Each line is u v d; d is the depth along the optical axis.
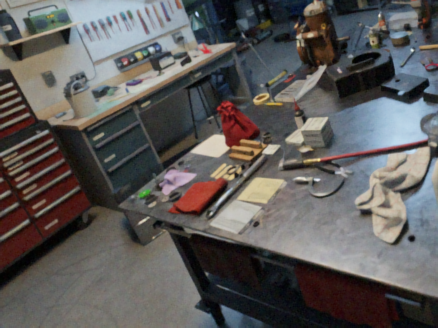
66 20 3.307
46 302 2.421
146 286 2.337
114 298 2.310
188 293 2.204
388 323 1.115
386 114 1.822
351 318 1.188
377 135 1.662
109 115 3.129
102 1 3.743
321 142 1.676
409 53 2.548
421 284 0.944
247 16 9.210
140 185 2.859
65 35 3.425
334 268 1.059
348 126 1.805
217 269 1.499
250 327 1.903
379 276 0.995
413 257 1.024
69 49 3.475
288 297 1.684
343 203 1.299
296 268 1.234
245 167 1.683
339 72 2.183
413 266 0.998
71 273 2.624
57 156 2.929
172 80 3.621
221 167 1.739
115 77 3.796
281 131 1.932
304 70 2.644
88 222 3.115
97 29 3.632
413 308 1.429
